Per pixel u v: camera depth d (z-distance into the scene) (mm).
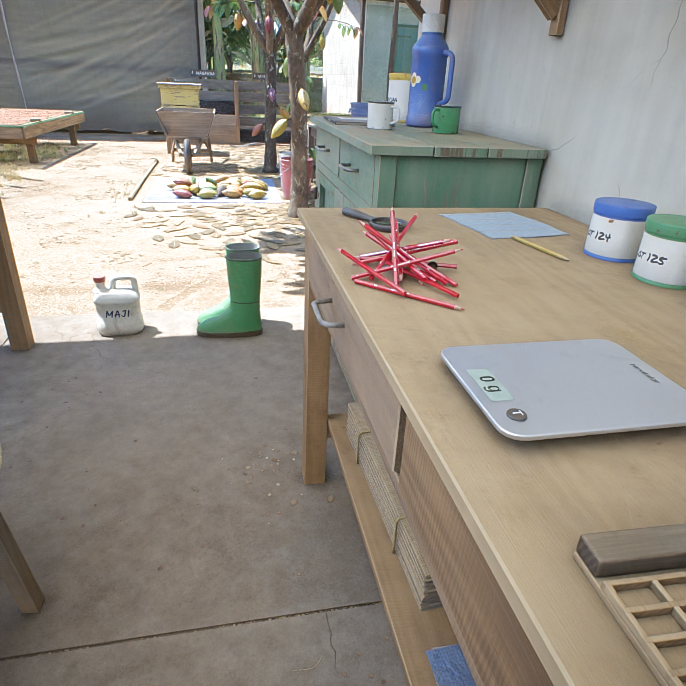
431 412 508
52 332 2355
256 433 1759
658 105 1051
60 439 1685
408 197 1400
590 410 490
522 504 401
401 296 780
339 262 911
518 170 1428
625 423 474
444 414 506
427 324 694
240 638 1118
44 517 1392
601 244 990
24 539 1325
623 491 419
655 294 837
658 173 1059
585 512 397
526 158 1398
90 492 1481
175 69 9305
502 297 795
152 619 1147
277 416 1852
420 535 554
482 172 1410
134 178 5770
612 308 775
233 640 1113
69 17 8686
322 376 1396
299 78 4001
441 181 1399
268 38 5865
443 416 503
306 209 1263
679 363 625
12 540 1069
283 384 2046
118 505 1442
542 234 1143
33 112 7415
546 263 960
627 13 1118
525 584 337
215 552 1315
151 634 1117
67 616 1145
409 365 591
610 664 292
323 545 1350
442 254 819
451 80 1787
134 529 1369
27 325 2195
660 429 500
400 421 615
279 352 2282
